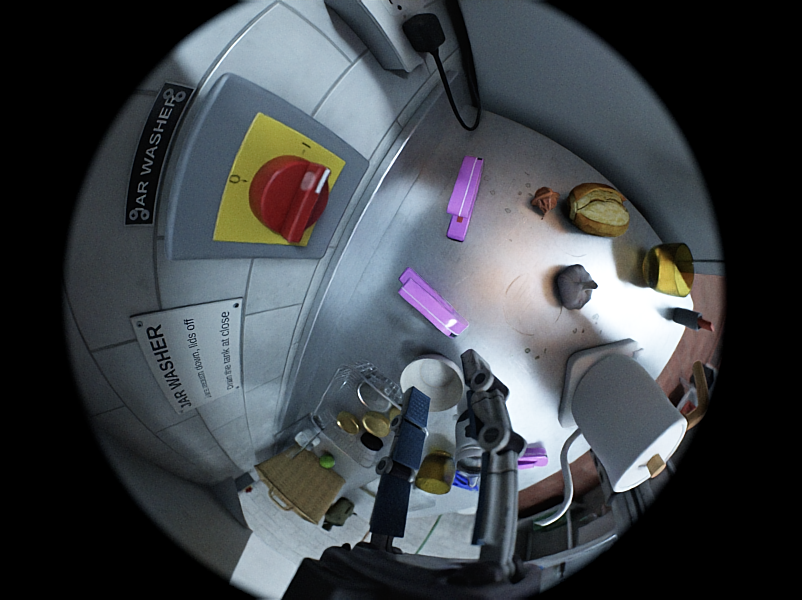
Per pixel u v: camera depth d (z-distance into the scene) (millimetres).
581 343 193
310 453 554
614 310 162
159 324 84
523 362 239
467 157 201
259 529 381
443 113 195
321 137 83
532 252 218
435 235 275
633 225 124
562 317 207
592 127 93
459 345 281
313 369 413
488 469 50
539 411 228
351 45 63
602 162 129
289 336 290
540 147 178
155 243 62
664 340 95
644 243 116
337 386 377
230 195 64
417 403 149
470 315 268
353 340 368
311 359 372
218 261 124
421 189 272
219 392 190
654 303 113
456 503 319
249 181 68
